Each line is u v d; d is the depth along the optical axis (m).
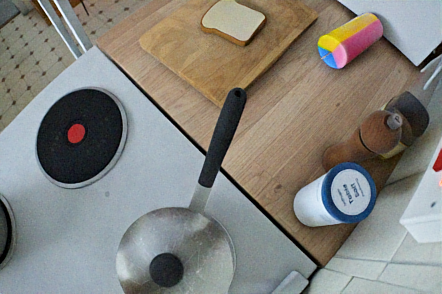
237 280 0.363
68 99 0.441
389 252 0.242
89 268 0.361
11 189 0.394
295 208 0.384
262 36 0.476
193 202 0.329
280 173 0.416
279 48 0.468
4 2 1.811
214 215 0.393
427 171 0.221
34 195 0.393
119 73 0.467
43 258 0.361
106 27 1.648
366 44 0.444
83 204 0.392
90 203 0.393
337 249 0.379
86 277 0.356
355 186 0.276
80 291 0.348
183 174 0.411
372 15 0.448
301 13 0.501
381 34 0.458
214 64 0.453
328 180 0.277
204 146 0.428
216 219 0.391
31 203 0.388
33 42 1.629
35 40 1.635
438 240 0.174
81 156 0.408
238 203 0.399
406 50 0.476
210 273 0.279
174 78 0.466
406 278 0.182
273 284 0.362
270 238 0.383
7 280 0.343
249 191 0.407
